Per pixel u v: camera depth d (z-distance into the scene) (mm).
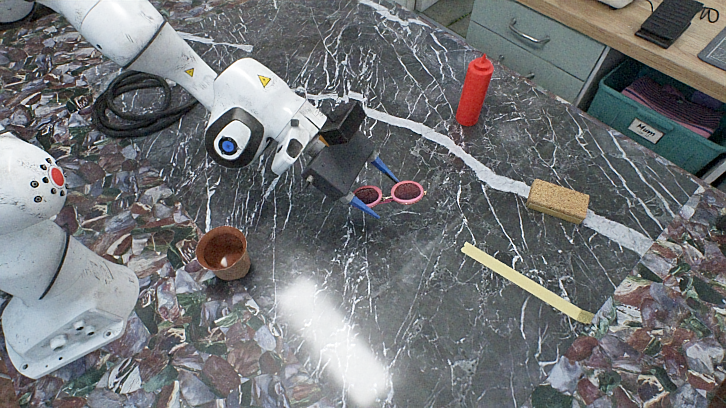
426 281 758
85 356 686
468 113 953
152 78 1056
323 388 654
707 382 660
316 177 670
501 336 700
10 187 438
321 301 737
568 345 691
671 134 1147
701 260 784
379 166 752
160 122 1000
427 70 1111
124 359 683
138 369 674
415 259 784
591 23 1084
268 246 802
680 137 1132
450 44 1178
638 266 777
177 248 803
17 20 591
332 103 1037
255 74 622
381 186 885
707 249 798
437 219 836
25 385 661
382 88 1069
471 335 701
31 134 982
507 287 751
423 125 991
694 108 1338
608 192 874
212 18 1259
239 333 707
